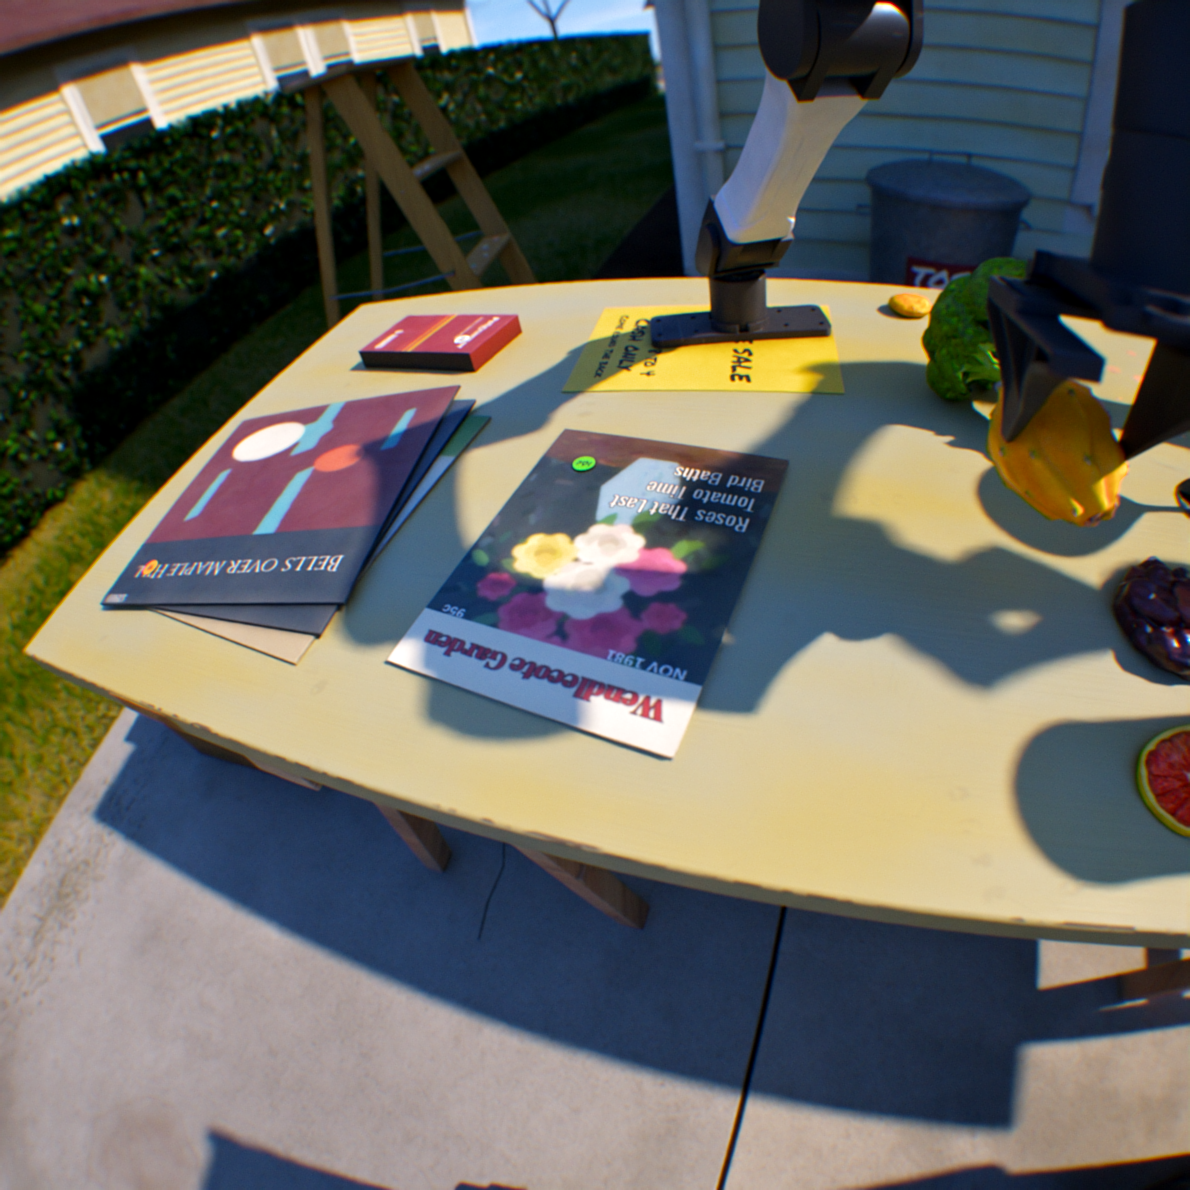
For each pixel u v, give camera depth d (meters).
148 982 0.964
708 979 0.871
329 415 0.653
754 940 0.898
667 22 1.444
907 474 0.446
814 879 0.274
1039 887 0.243
